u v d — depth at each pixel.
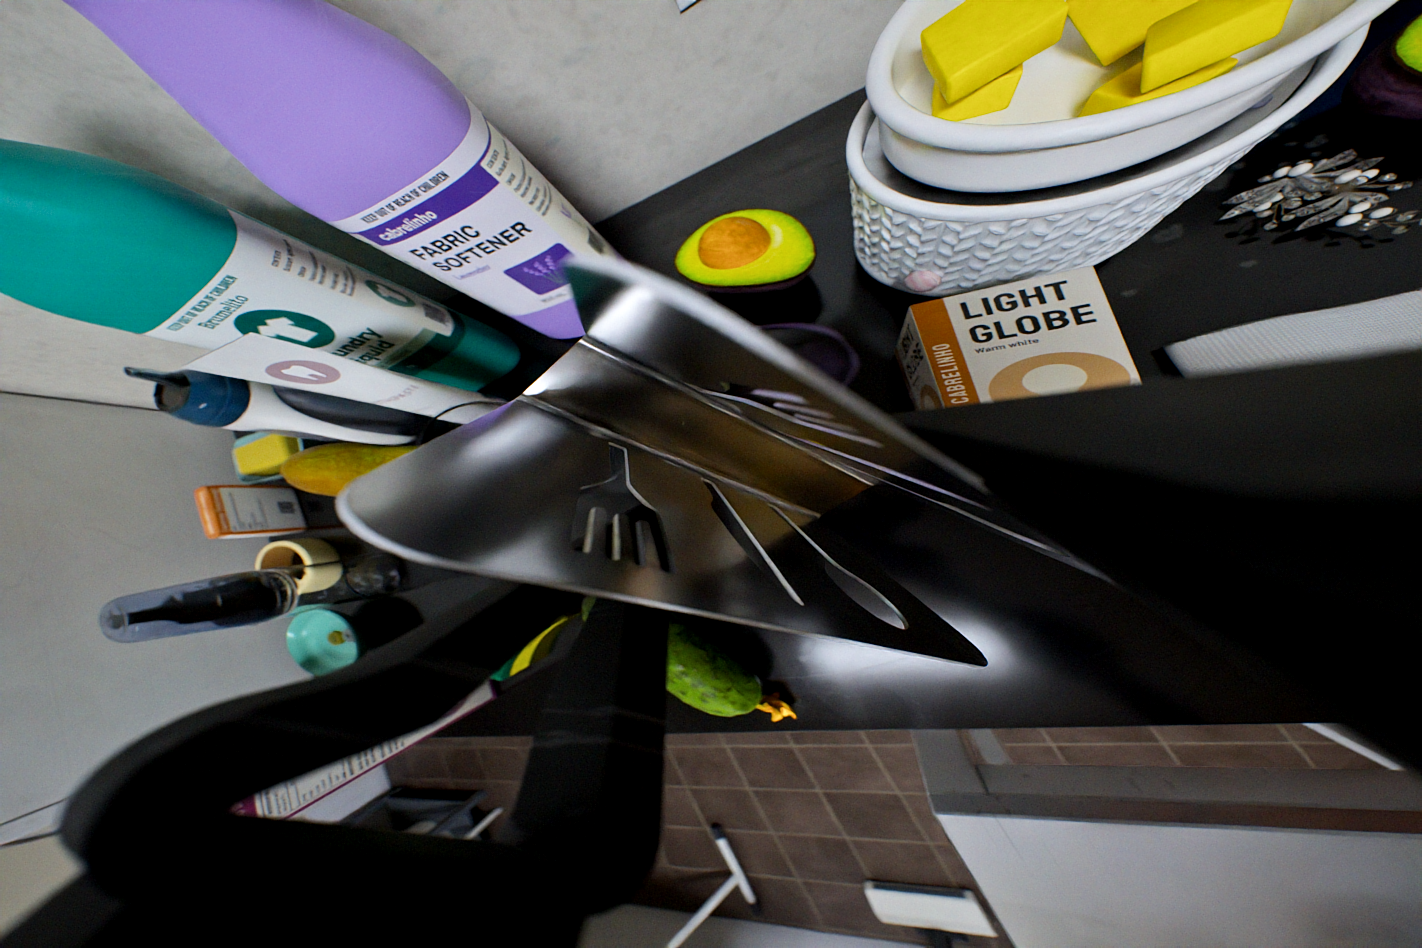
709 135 0.255
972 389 0.163
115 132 0.193
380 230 0.177
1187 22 0.107
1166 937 0.183
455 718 0.287
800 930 1.080
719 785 1.176
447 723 0.281
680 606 0.055
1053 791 0.216
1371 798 0.179
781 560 0.098
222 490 0.372
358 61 0.123
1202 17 0.105
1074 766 0.230
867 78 0.135
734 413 0.145
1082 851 0.194
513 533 0.052
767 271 0.223
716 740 1.183
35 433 0.360
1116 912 0.189
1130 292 0.196
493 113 0.217
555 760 0.053
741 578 0.075
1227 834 0.178
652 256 0.286
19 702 0.284
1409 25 0.145
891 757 1.026
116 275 0.163
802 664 0.242
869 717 0.229
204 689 0.354
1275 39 0.121
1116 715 0.192
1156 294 0.193
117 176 0.146
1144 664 0.190
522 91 0.210
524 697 0.312
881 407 0.232
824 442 0.091
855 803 1.051
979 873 0.208
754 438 0.155
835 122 0.246
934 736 0.279
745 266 0.227
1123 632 0.193
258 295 0.190
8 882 0.984
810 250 0.215
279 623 0.419
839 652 0.235
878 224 0.178
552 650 0.304
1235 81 0.103
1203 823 0.182
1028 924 0.200
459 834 1.408
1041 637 0.203
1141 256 0.195
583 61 0.202
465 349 0.279
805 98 0.244
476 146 0.152
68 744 0.289
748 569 0.081
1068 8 0.113
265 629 0.408
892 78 0.139
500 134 0.163
